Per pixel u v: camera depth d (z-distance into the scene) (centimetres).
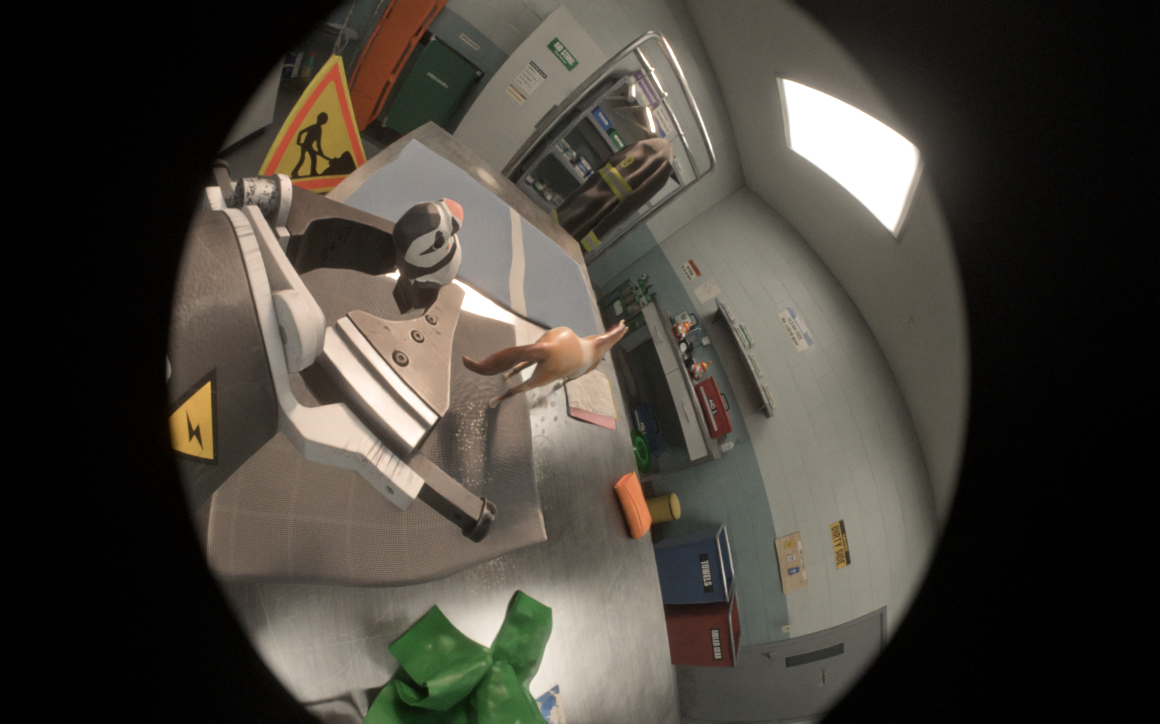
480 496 22.4
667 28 87.2
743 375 193.3
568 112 156.9
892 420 80.6
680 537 177.1
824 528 104.8
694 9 63.6
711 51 93.6
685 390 176.7
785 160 120.1
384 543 13.3
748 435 177.3
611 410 51.3
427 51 79.7
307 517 9.4
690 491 201.2
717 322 223.4
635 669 23.9
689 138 178.2
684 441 220.1
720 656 91.5
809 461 131.5
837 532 94.8
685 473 210.1
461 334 29.1
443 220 7.4
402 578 13.0
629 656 24.7
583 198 103.2
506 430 28.9
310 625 5.6
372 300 20.3
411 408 5.5
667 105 65.0
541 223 68.9
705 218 255.6
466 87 114.5
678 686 124.4
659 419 245.9
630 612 29.9
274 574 5.4
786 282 173.8
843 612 62.2
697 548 139.4
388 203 25.1
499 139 144.5
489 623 16.1
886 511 66.8
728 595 114.7
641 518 39.6
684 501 202.2
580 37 85.4
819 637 66.7
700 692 108.1
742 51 69.3
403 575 13.2
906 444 66.0
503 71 100.3
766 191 181.9
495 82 105.9
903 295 57.3
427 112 118.8
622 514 40.2
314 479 11.0
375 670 7.1
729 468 181.7
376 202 23.3
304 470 10.5
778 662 79.9
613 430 50.0
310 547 8.6
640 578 35.9
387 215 24.4
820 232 128.4
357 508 12.9
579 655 20.0
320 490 11.0
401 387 5.4
